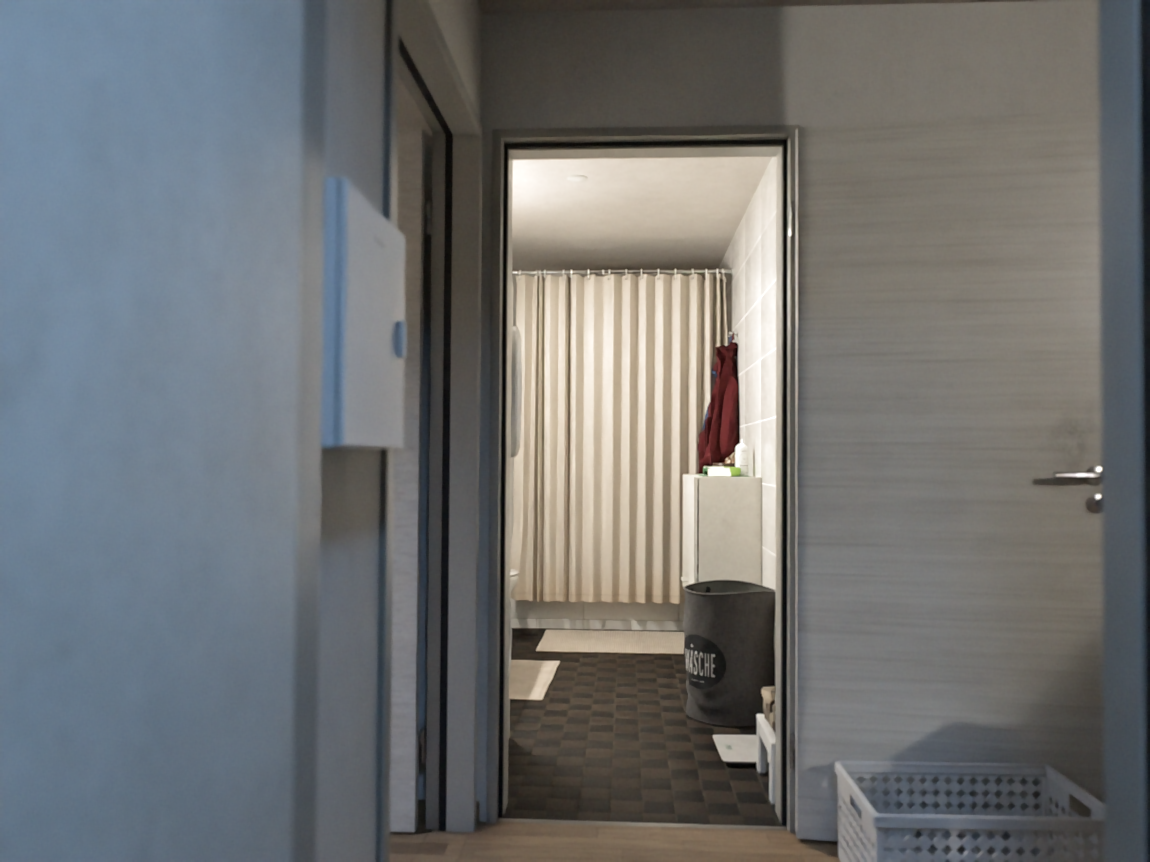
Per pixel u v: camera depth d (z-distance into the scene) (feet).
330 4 4.422
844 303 8.399
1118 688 3.343
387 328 4.573
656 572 18.132
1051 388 8.089
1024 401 8.123
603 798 9.383
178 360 2.241
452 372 8.627
